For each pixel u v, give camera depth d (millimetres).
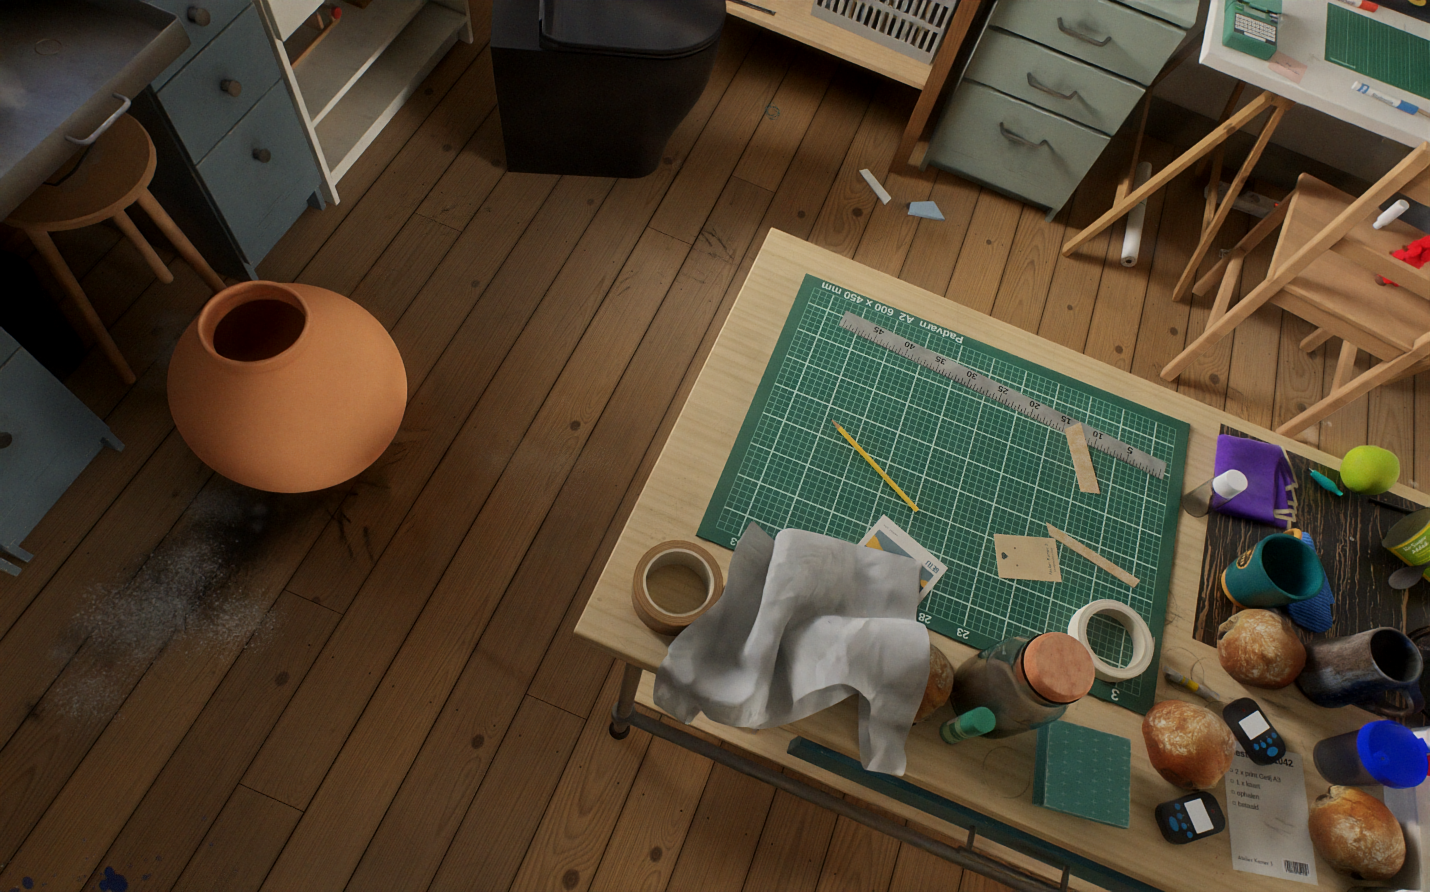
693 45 1986
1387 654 1049
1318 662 1066
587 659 1849
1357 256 1887
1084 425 1218
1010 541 1121
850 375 1196
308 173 2084
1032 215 2613
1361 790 1011
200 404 1542
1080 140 2322
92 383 1945
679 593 1029
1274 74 1870
